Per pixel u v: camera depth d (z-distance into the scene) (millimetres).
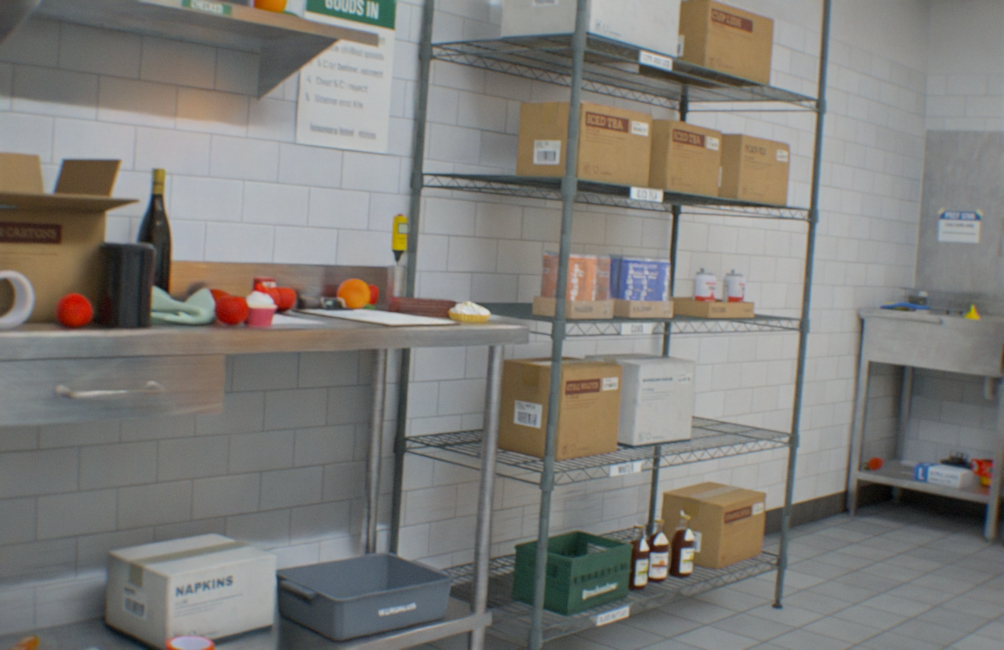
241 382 2955
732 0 4355
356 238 3177
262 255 2965
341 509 3227
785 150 3737
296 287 3020
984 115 5441
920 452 5662
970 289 5491
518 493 3743
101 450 2691
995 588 4229
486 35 3454
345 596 2953
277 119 2957
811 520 5166
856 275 5257
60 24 2518
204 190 2825
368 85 3144
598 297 3170
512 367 3190
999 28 5382
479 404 3578
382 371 3178
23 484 2558
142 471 2773
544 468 2958
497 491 3672
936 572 4421
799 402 3832
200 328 2254
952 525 5241
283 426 3061
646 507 4250
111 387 2129
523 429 3164
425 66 3239
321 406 3145
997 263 5402
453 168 3409
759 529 3835
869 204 5291
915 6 5486
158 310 2299
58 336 2027
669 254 4165
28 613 2589
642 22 3108
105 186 2241
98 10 2565
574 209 3809
